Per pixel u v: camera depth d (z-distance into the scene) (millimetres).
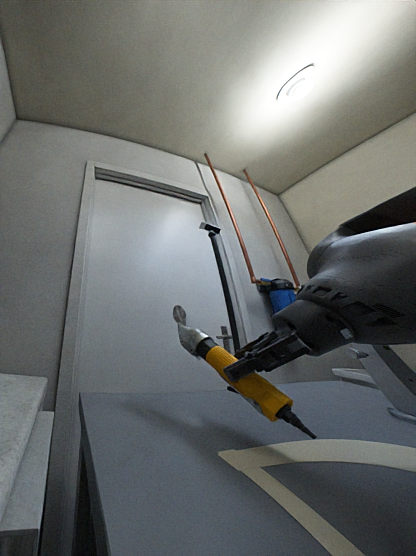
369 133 884
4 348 551
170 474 140
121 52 701
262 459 153
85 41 671
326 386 419
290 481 129
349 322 159
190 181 1121
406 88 756
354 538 103
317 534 99
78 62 752
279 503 111
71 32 645
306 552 91
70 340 589
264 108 826
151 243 906
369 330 148
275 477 132
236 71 708
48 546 369
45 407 510
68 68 779
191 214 1068
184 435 210
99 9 585
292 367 728
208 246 987
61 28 635
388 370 286
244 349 251
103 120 1048
